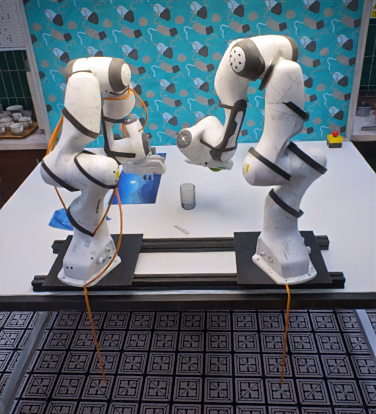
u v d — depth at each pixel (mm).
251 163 1234
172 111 2379
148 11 2127
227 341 2351
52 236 1708
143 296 1379
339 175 2041
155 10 2124
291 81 1149
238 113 1393
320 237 1539
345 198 1849
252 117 2375
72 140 1276
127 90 1485
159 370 2207
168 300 1357
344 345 2285
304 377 2126
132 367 2232
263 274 1367
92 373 2213
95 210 1347
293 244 1338
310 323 2433
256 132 2418
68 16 2156
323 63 2214
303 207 1802
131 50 2225
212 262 1509
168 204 1884
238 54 1168
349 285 1369
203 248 1557
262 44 1173
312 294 1346
